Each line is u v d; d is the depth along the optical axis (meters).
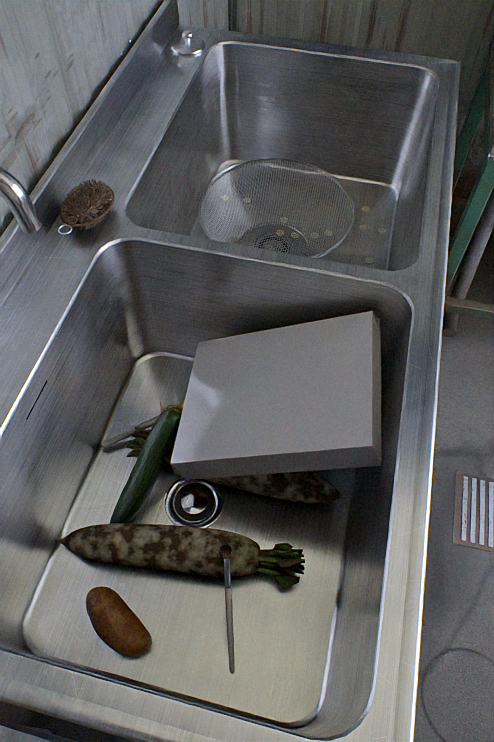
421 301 0.761
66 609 0.793
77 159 0.871
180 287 0.887
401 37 1.542
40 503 0.772
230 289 0.863
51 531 0.819
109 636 0.727
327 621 0.786
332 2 1.517
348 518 0.866
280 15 1.576
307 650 0.765
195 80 1.072
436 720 1.216
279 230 1.204
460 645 1.297
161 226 1.033
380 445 0.728
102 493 0.887
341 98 1.172
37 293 0.767
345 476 0.904
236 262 0.816
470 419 1.621
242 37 1.144
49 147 0.833
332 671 0.725
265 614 0.790
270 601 0.800
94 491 0.889
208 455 0.773
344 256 1.172
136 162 0.922
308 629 0.780
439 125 0.981
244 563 0.777
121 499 0.839
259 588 0.809
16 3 0.701
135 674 0.749
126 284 0.891
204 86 1.128
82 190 0.823
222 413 0.807
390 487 0.633
